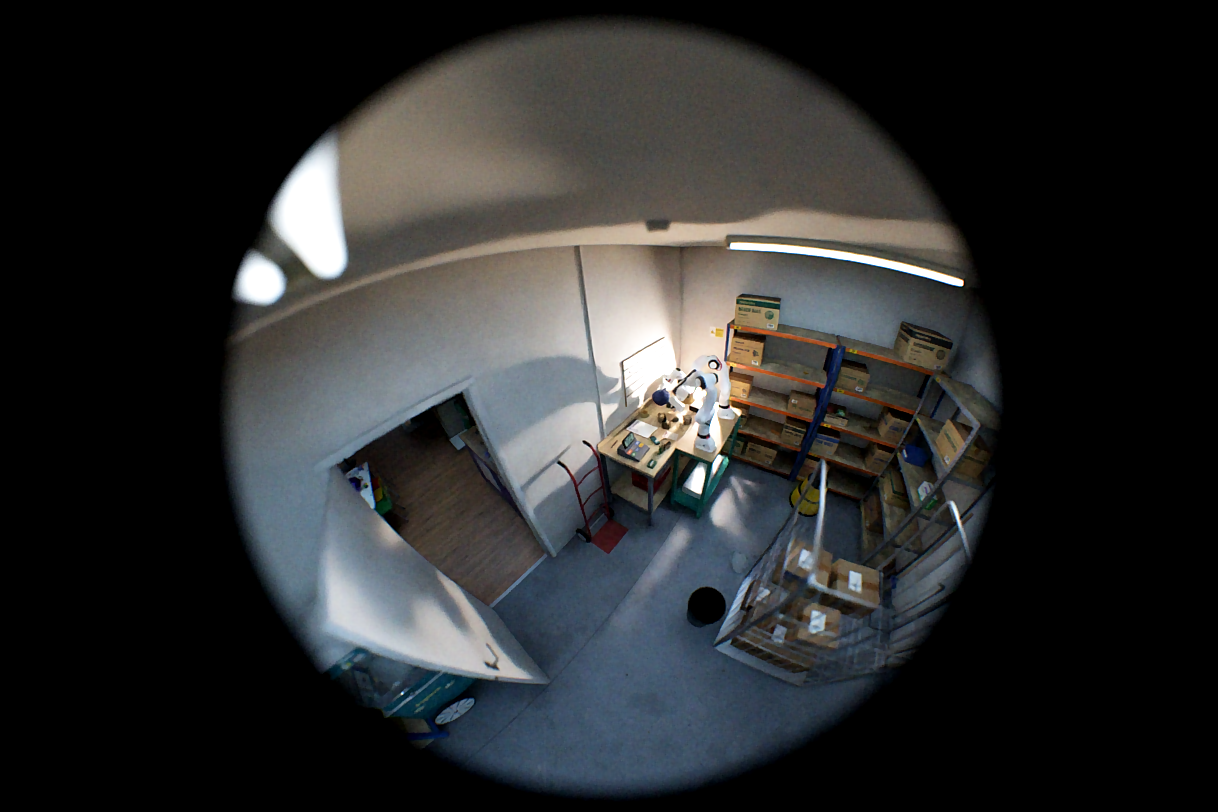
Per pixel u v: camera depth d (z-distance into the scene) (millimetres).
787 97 100
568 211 574
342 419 787
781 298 2324
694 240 1790
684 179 366
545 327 1610
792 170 252
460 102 100
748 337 2555
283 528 559
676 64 88
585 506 2591
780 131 156
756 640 1135
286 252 123
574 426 2118
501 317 1339
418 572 998
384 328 862
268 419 507
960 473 828
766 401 2700
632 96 131
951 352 1238
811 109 104
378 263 513
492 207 404
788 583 1107
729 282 2617
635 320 2415
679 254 2789
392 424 982
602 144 224
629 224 908
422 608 753
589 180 355
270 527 504
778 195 396
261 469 486
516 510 2661
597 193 441
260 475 482
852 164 173
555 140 200
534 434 1785
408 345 974
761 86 96
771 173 283
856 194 266
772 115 132
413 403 1062
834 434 2280
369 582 539
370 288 758
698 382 1983
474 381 1304
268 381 491
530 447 1784
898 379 1764
